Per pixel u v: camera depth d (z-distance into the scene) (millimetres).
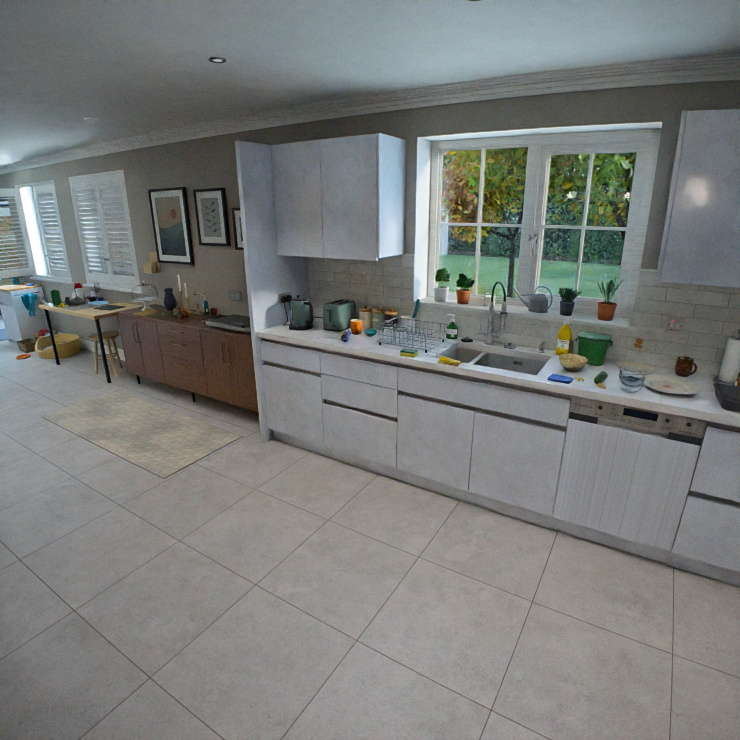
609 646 1869
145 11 1554
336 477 3148
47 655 1814
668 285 2411
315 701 1672
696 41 1793
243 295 4172
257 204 3112
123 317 4528
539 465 2479
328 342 3035
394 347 2919
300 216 3152
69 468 3232
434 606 2101
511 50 2024
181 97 2823
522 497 2589
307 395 3260
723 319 2317
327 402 3241
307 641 1924
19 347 6056
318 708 1646
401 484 3064
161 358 4366
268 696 1688
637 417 2139
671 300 2423
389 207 2919
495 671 1782
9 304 6211
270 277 3344
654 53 1974
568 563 2345
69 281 5855
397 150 2883
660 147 2255
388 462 3041
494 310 2852
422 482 3008
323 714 1624
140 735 1531
